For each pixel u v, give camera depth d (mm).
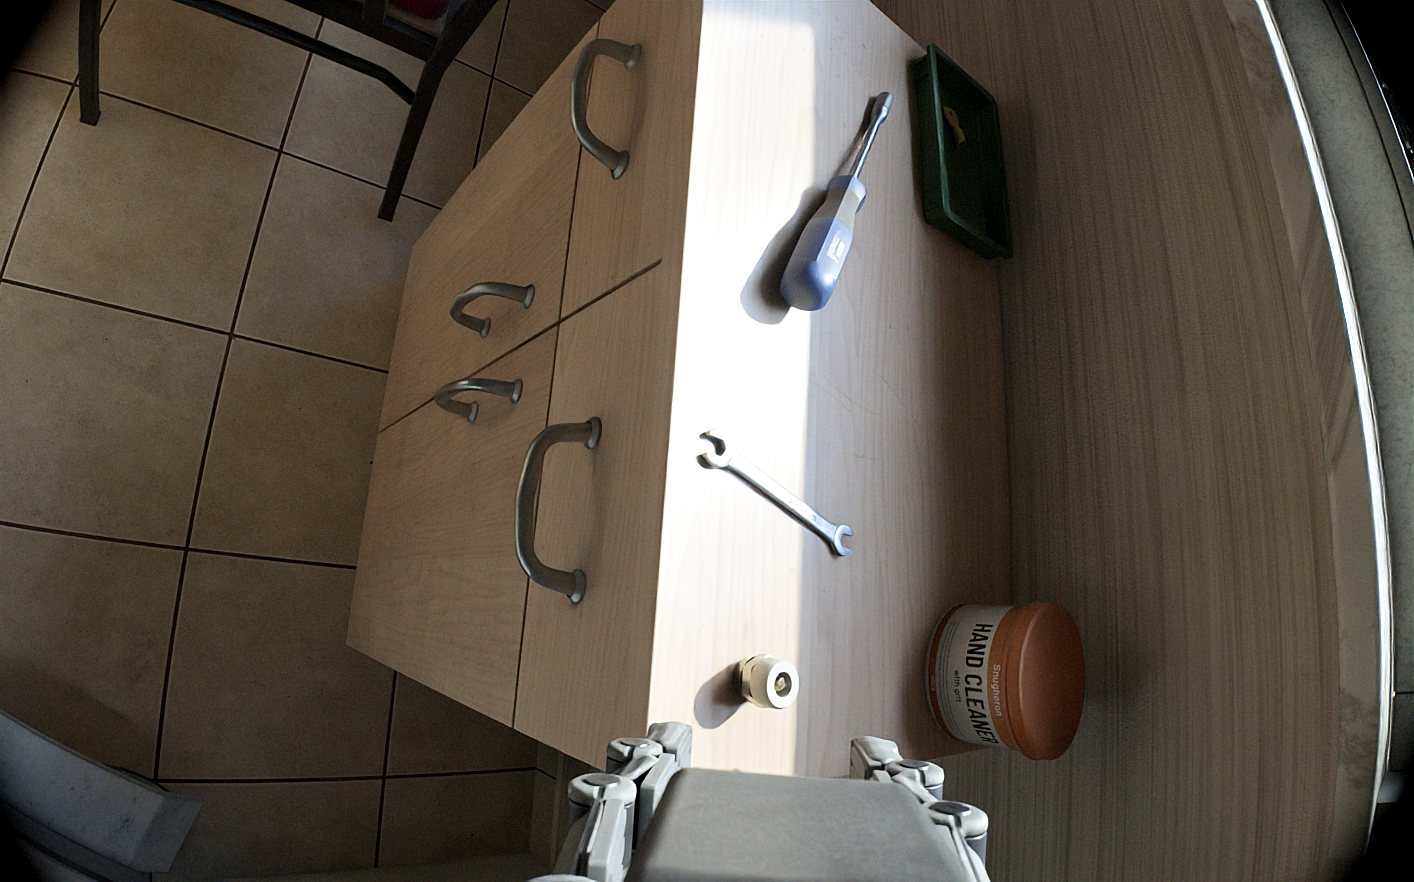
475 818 1019
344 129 1031
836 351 441
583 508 421
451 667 549
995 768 522
